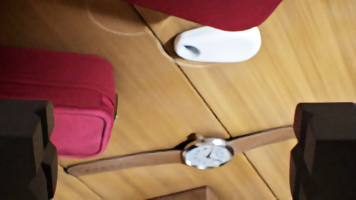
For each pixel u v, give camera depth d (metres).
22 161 0.095
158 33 0.382
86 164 0.501
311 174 0.096
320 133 0.095
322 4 0.365
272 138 0.477
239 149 0.484
